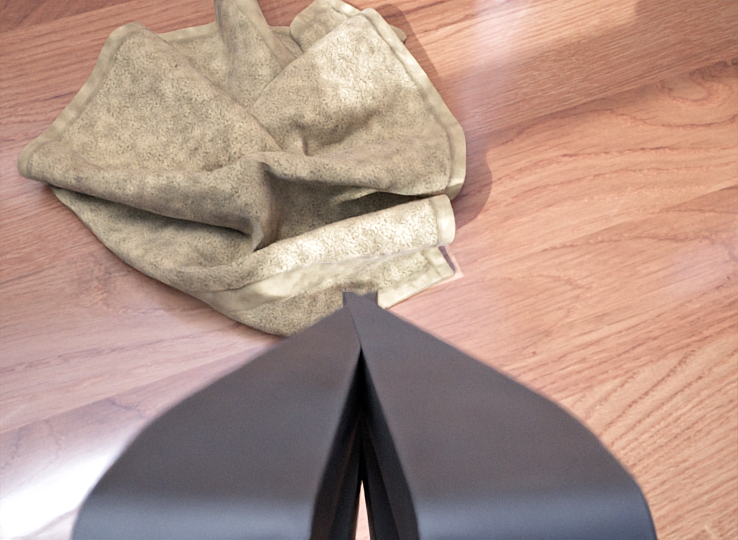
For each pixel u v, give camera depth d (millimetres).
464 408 91
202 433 85
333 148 580
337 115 568
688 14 656
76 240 545
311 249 495
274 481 76
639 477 502
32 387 503
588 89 620
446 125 584
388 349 112
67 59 604
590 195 582
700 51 641
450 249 558
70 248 542
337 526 113
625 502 72
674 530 490
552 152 595
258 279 494
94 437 493
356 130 584
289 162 503
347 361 108
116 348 516
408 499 76
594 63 630
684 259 565
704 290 556
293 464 79
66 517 473
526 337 535
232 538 70
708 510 496
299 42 600
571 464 77
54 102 588
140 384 508
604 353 533
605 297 550
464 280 549
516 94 614
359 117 579
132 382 508
